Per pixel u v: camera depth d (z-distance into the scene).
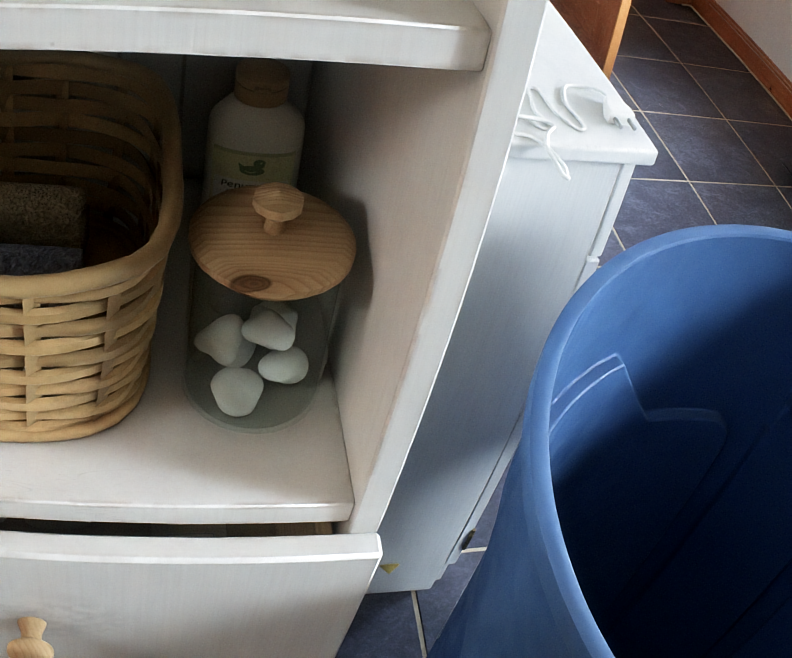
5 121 0.632
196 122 0.704
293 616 0.535
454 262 0.390
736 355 0.839
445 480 1.125
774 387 0.841
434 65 0.337
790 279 0.775
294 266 0.476
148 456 0.520
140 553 0.490
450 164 0.377
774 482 0.869
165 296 0.625
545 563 0.491
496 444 1.087
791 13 2.580
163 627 0.538
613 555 1.024
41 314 0.451
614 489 0.942
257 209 0.481
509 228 0.880
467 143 0.357
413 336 0.418
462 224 0.377
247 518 0.503
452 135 0.375
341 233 0.499
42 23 0.322
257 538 0.503
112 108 0.623
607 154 0.816
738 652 0.940
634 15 3.069
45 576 0.496
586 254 0.906
